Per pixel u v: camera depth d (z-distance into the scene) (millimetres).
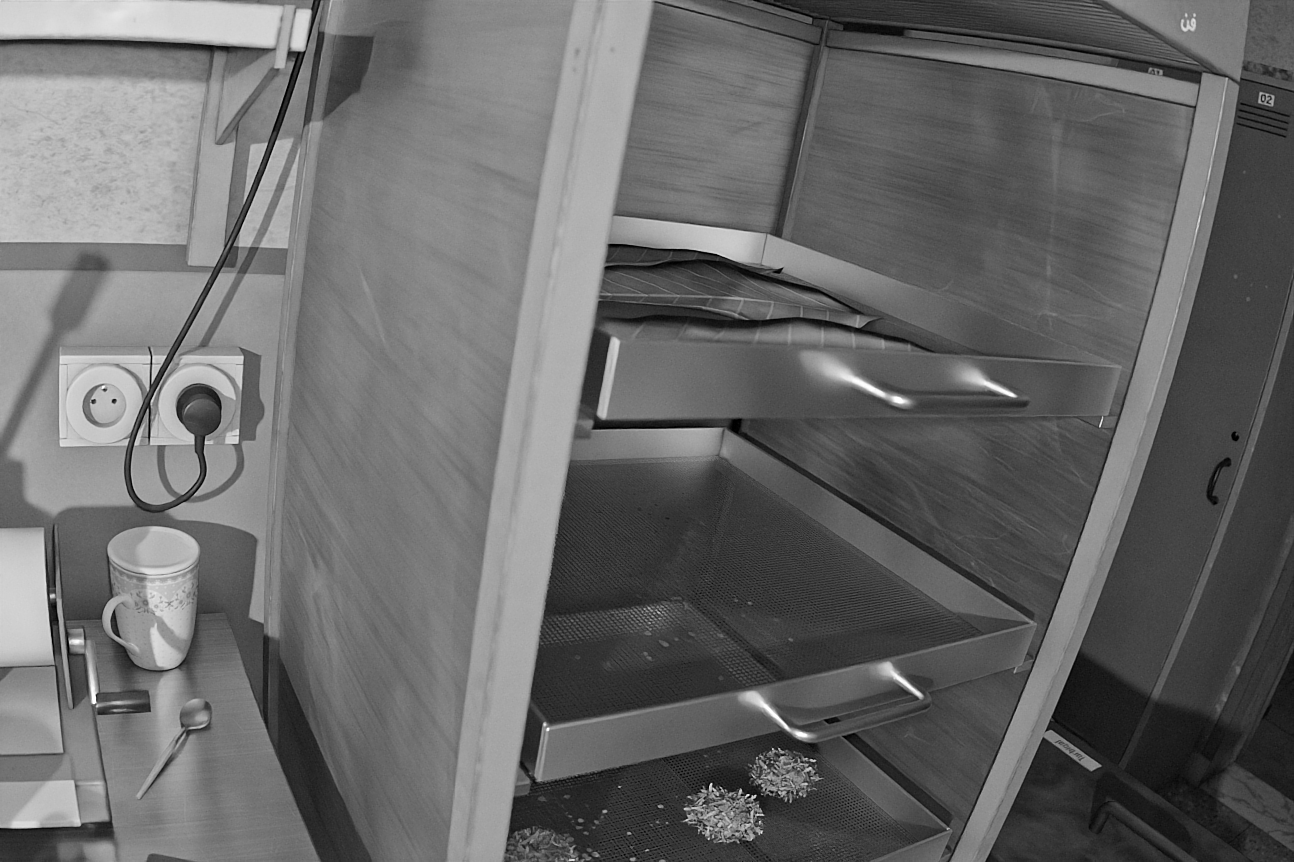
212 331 859
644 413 496
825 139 1036
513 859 739
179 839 641
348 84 729
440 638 564
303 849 670
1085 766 1128
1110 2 540
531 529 462
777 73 1017
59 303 773
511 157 479
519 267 471
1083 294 779
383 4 663
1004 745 831
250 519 942
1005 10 695
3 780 570
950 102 890
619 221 963
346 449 716
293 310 839
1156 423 730
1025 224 826
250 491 932
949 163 895
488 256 501
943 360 597
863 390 555
